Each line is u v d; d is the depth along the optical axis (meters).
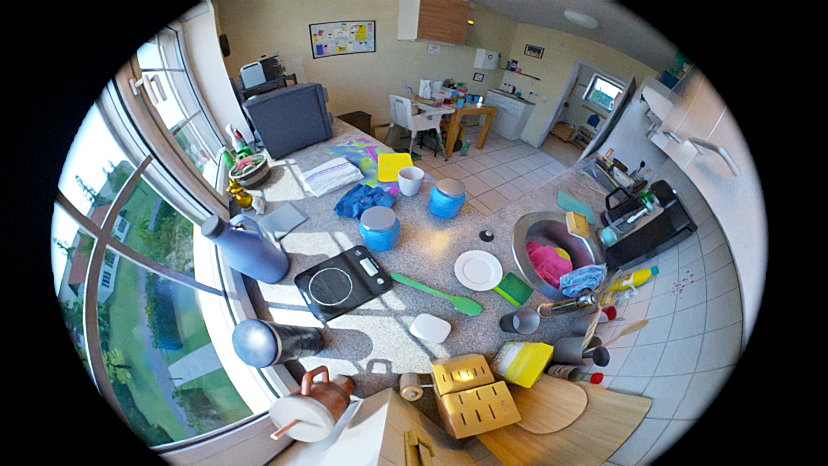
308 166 0.783
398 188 0.709
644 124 0.605
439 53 1.328
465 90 1.672
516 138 2.726
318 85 0.588
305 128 0.767
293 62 0.843
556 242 0.762
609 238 0.583
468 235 0.613
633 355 0.200
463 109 1.582
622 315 0.364
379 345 0.432
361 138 0.920
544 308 0.457
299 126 0.737
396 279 0.516
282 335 0.260
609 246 0.596
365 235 0.501
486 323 0.468
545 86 1.663
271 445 0.100
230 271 0.423
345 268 0.518
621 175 0.899
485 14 0.733
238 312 0.358
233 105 0.668
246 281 0.491
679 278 0.208
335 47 0.875
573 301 0.352
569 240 0.699
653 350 0.154
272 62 0.567
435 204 0.596
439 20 0.704
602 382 0.211
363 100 1.628
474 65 1.645
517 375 0.282
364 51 1.040
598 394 0.166
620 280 0.455
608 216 0.660
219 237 0.292
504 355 0.379
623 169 1.002
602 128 1.114
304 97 0.609
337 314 0.452
